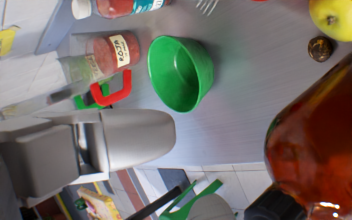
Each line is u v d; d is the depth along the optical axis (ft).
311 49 1.032
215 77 1.472
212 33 1.410
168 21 1.602
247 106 1.380
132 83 2.036
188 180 7.562
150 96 1.919
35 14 2.021
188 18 1.492
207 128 1.616
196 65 1.288
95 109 0.372
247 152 1.458
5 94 4.299
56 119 0.325
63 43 2.850
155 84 1.551
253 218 0.481
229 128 1.499
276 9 1.149
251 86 1.334
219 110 1.514
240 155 1.497
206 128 1.621
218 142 1.586
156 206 7.325
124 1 1.297
